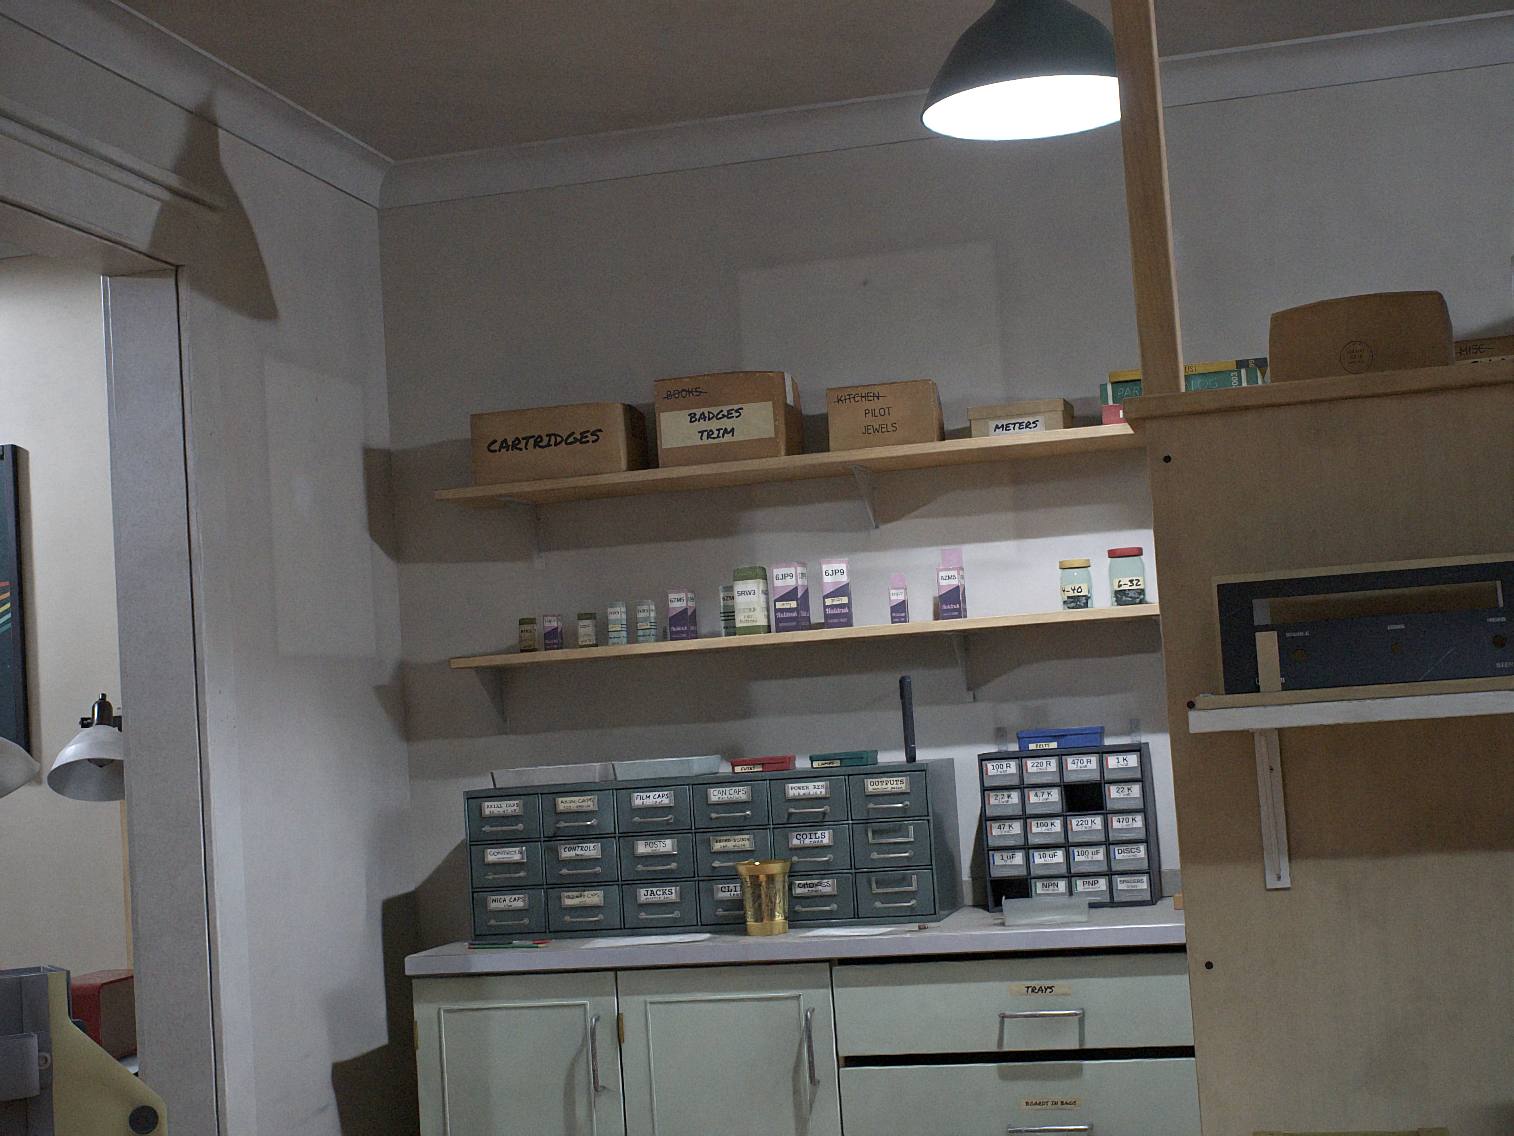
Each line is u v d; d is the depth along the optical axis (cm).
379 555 439.9
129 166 348.9
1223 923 207.6
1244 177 411.1
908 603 422.2
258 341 395.4
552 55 383.1
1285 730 207.1
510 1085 386.0
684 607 417.6
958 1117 366.8
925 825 388.3
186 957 359.8
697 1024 378.4
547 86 401.1
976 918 389.0
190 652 362.6
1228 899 207.6
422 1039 390.4
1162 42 399.4
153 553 365.1
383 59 379.0
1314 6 384.3
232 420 383.1
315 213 423.6
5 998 258.7
